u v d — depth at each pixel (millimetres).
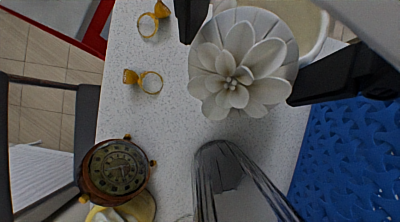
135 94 159
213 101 96
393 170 88
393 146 91
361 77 52
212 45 73
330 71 65
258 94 81
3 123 226
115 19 151
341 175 124
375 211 92
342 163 126
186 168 171
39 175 504
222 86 88
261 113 94
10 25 770
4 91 223
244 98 76
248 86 85
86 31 219
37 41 795
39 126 833
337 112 142
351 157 119
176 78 162
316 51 94
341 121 136
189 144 169
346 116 132
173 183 171
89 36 227
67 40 522
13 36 778
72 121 851
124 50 155
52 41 804
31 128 829
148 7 153
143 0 152
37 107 824
